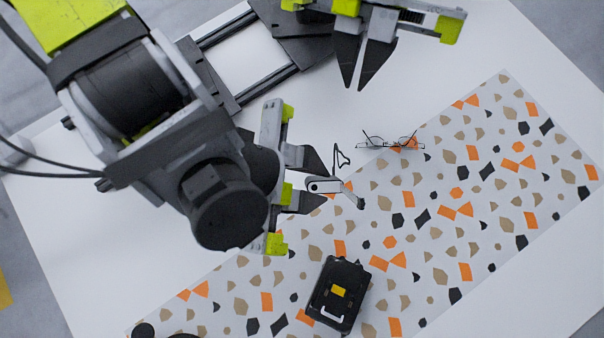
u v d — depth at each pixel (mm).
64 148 678
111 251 624
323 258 613
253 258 615
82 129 218
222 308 594
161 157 226
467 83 700
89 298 603
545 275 600
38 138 685
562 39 1654
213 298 599
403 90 698
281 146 366
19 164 671
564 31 1665
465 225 624
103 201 649
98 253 623
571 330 576
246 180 253
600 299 588
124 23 239
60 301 603
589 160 652
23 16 246
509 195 637
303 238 623
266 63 720
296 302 595
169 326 588
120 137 249
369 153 664
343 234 624
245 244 274
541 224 622
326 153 666
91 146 214
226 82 710
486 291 595
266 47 730
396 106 689
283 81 708
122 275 613
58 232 635
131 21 239
